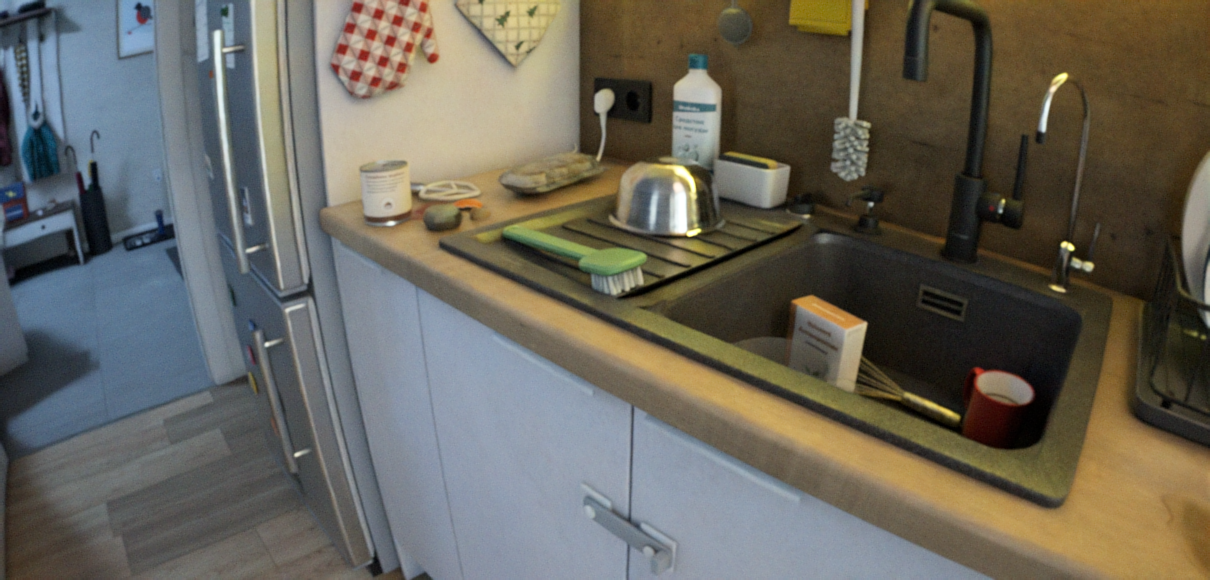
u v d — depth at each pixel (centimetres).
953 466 40.4
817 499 46.9
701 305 72.1
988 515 35.6
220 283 207.4
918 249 81.8
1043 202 75.2
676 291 70.2
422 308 86.4
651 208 88.1
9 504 132.1
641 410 59.1
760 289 80.6
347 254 102.9
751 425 47.5
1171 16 52.9
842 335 73.1
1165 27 54.2
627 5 119.5
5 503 131.8
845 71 92.4
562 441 70.2
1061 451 39.4
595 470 67.2
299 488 147.4
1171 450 38.2
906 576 42.1
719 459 50.9
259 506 156.8
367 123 104.3
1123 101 62.3
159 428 184.9
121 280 312.7
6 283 197.5
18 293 291.7
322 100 97.1
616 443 63.2
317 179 103.1
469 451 88.4
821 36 93.4
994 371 70.9
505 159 127.6
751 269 77.9
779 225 93.5
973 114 71.5
